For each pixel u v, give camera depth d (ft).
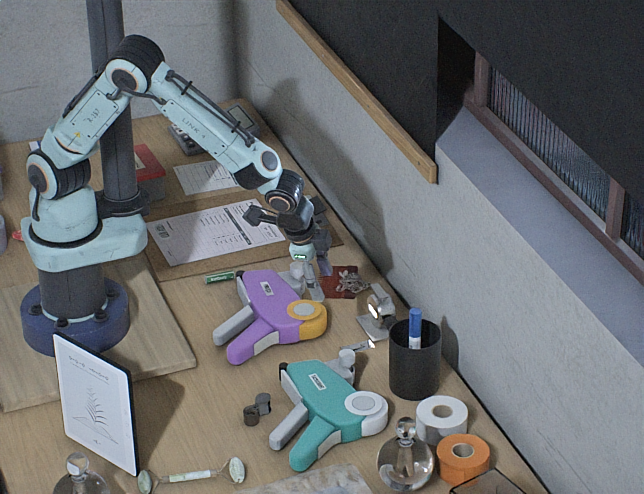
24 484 7.575
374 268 9.043
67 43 10.450
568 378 7.143
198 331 8.567
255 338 8.328
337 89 9.188
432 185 8.156
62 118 7.722
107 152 8.141
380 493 7.493
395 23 8.147
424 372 7.959
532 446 7.666
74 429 7.782
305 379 8.009
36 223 8.046
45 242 8.076
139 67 7.143
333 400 7.868
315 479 7.579
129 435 7.475
